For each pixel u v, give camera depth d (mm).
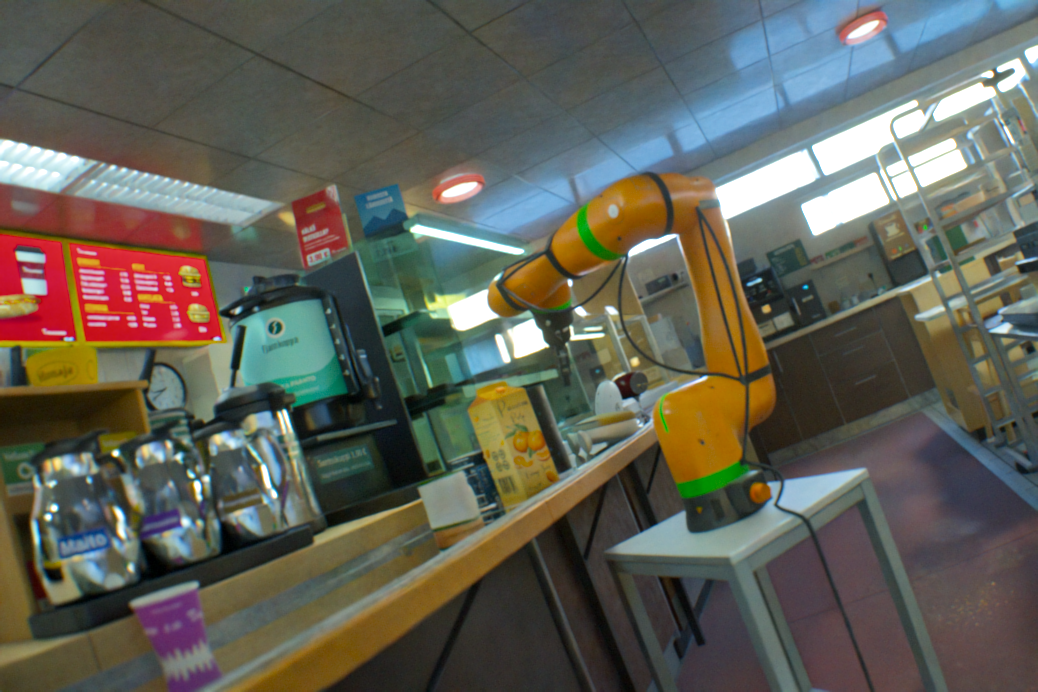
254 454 994
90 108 2239
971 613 1732
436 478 1175
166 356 3424
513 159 4403
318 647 600
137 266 3380
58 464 699
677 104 4542
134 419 961
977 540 2212
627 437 1894
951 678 1459
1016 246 4895
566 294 1700
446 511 1092
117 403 976
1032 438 2067
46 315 2738
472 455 1377
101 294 3086
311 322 1503
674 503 2851
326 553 1003
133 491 716
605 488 1773
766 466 1204
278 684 536
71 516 673
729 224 6120
